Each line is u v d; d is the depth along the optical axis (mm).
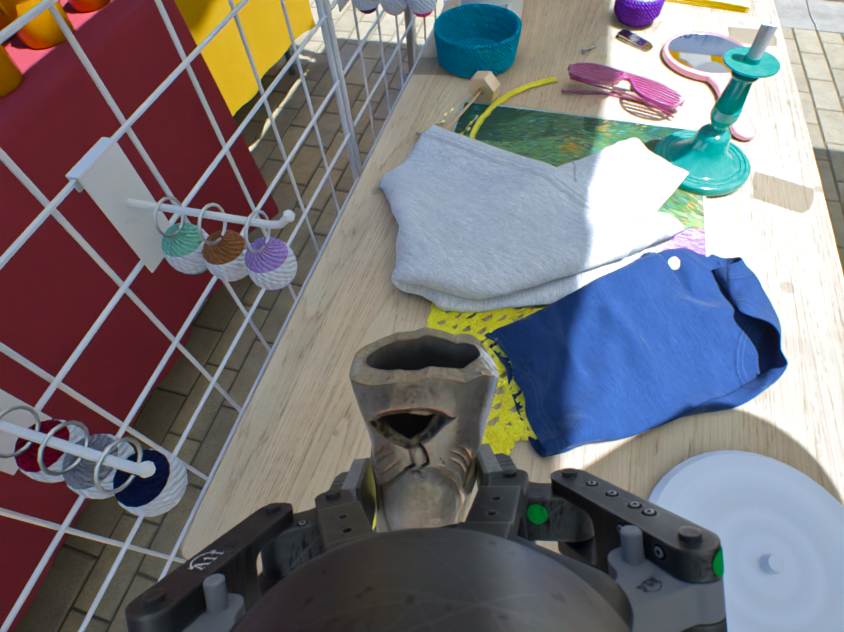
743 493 342
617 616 72
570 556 148
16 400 265
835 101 1771
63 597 1010
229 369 1296
